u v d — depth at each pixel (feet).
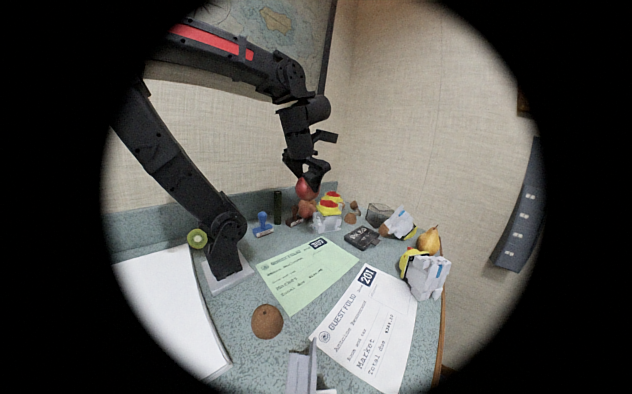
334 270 0.939
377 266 1.010
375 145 2.029
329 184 2.406
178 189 0.427
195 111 0.819
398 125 1.744
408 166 1.753
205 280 0.643
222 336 0.399
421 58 1.298
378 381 0.304
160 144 0.337
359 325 0.558
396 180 1.897
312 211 1.596
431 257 0.748
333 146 2.306
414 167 1.700
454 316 1.361
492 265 1.074
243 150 1.247
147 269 0.476
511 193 0.923
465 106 1.129
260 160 1.421
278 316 0.507
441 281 0.668
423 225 1.701
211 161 1.045
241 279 0.702
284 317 0.567
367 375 0.331
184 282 0.519
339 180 2.588
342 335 0.506
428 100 1.406
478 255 1.207
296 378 0.215
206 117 0.900
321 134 0.996
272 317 0.480
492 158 1.036
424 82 1.375
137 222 0.617
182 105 0.729
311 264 0.972
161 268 0.528
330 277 0.872
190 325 0.347
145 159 0.309
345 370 0.356
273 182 1.631
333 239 1.331
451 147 1.344
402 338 0.474
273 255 1.002
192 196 0.477
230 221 0.612
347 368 0.362
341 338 0.492
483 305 1.091
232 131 1.108
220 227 0.588
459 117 1.208
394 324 0.553
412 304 0.665
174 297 0.423
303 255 1.056
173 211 0.833
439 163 1.475
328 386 0.295
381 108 1.854
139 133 0.271
